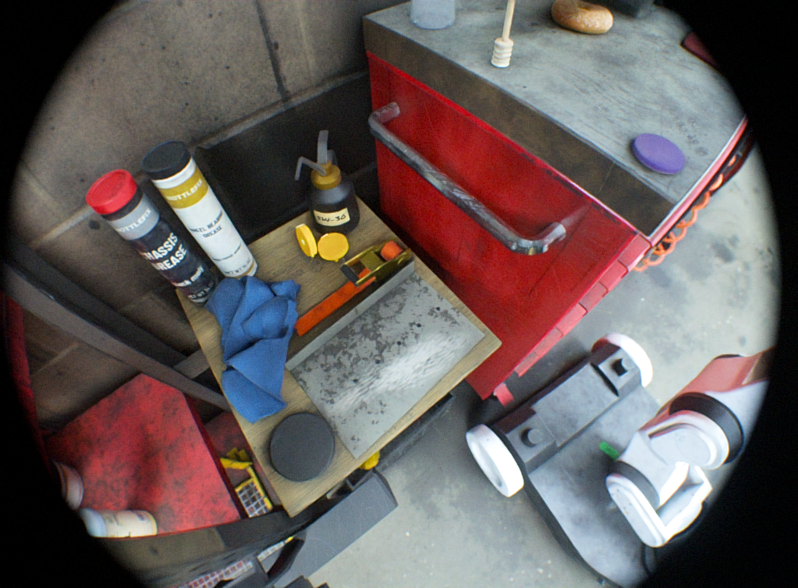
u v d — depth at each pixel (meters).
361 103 0.591
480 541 0.902
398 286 0.531
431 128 0.485
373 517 0.454
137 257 0.513
